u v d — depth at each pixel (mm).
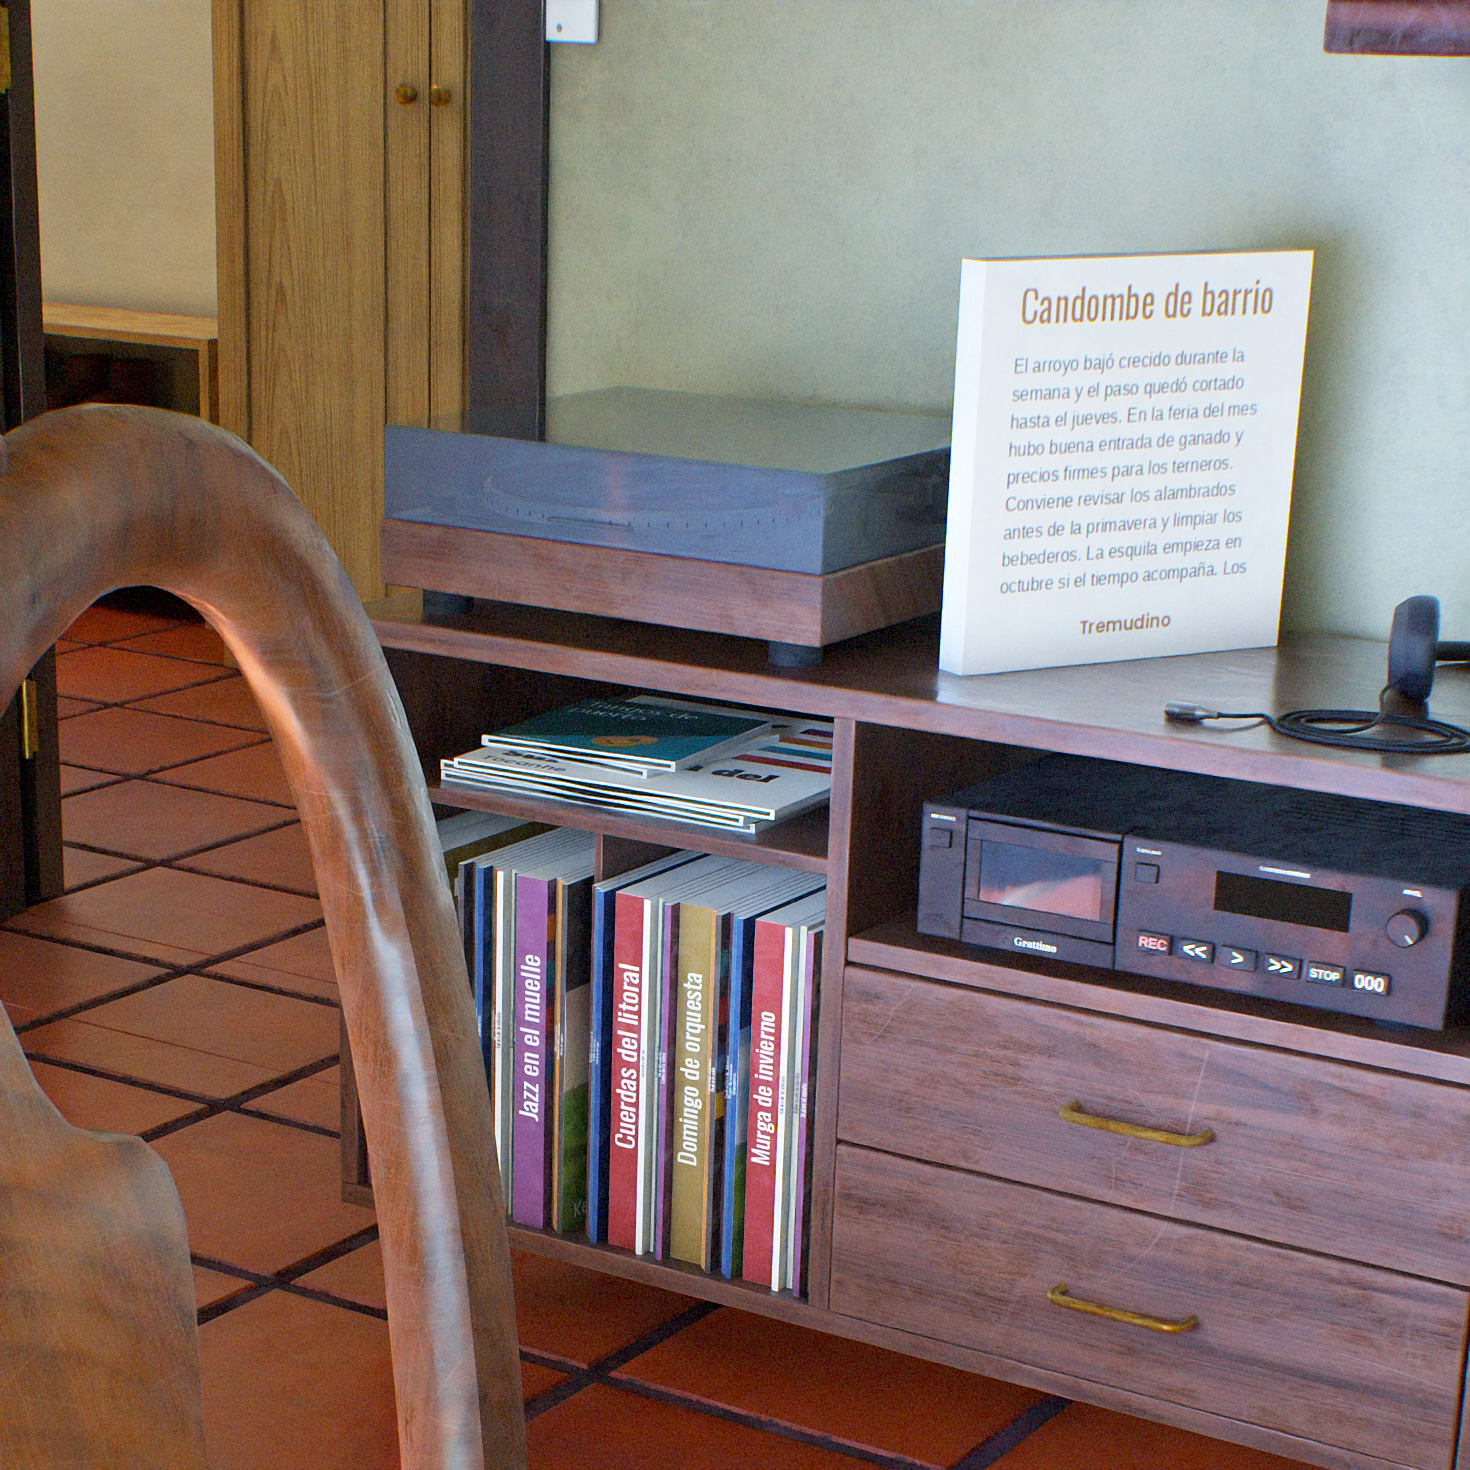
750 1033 2728
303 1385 2855
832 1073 2656
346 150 5293
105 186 6291
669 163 3081
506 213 3180
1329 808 2559
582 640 2711
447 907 832
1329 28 2414
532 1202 2885
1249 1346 2503
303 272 5405
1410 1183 2393
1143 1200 2521
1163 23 2780
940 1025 2582
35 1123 705
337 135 5295
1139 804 2562
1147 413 2604
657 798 2713
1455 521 2751
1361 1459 2479
